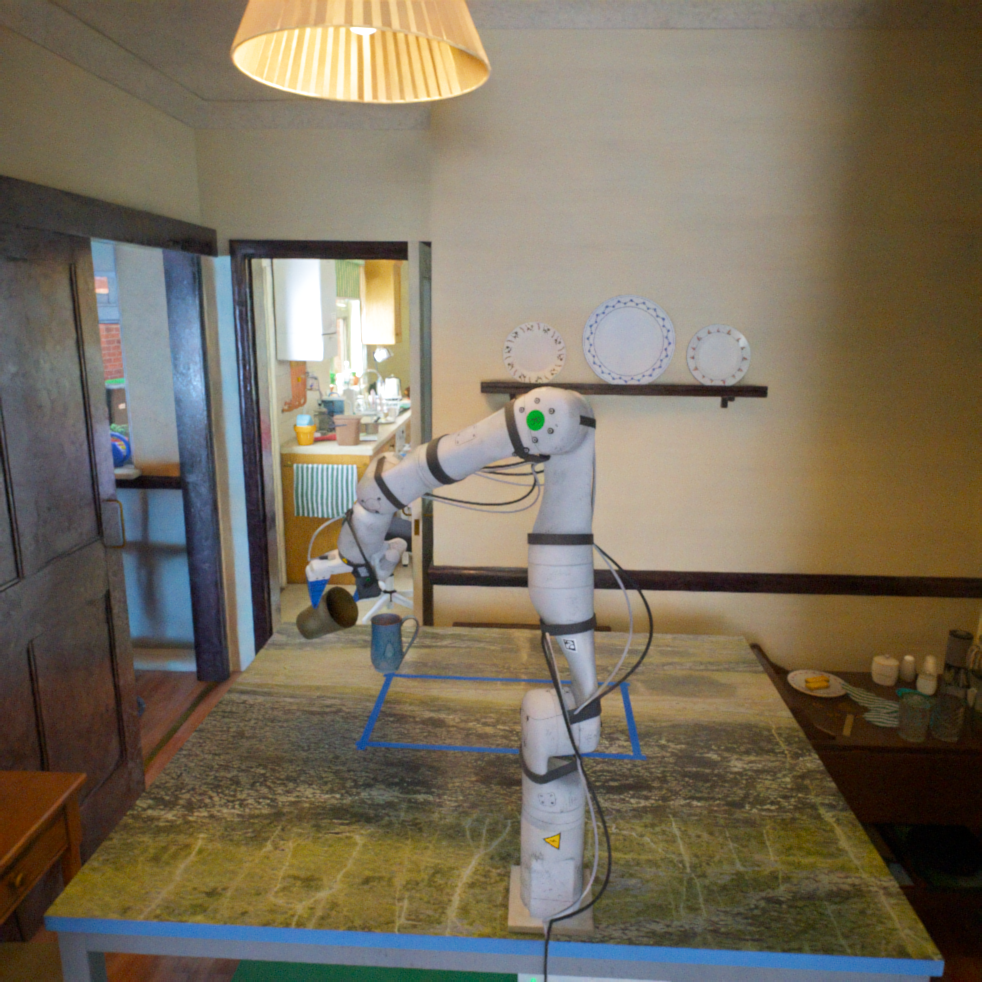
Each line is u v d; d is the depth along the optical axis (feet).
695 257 7.283
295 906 3.793
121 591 8.842
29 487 7.168
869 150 7.023
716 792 4.732
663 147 7.081
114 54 8.550
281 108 10.736
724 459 7.697
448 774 4.881
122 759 8.964
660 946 3.581
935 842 7.410
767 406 7.566
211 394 11.746
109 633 8.661
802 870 4.079
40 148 7.539
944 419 7.531
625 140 7.079
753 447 7.660
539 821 3.585
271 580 12.656
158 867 4.044
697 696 5.907
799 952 3.556
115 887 3.902
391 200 11.076
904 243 7.188
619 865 4.100
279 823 4.399
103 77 8.584
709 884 3.972
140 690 12.117
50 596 7.517
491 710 5.665
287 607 15.526
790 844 4.277
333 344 16.670
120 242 8.561
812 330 7.391
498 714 5.610
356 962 3.723
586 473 3.588
